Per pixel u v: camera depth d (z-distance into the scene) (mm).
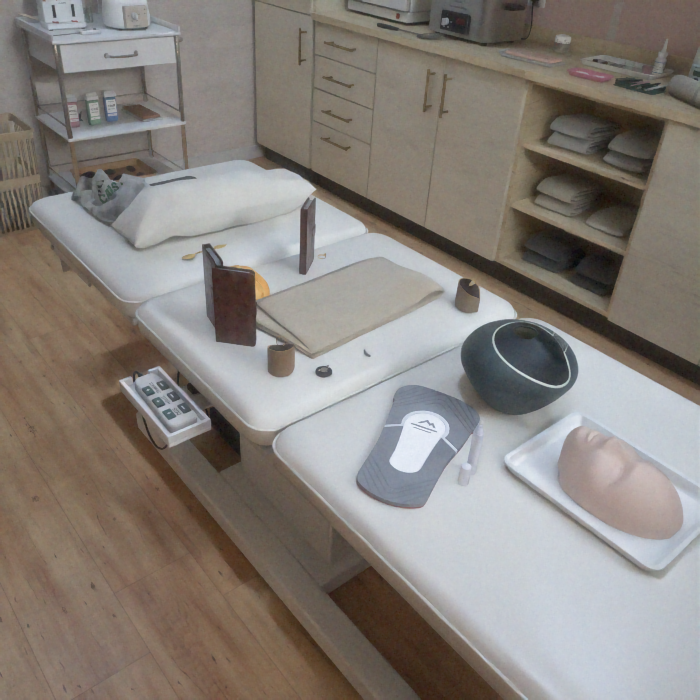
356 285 1512
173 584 1599
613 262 2662
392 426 1142
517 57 2556
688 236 2185
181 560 1656
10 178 2914
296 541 1623
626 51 2618
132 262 1584
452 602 887
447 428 1147
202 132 3754
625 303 2437
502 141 2625
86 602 1547
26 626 1490
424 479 1044
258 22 3581
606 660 824
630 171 2377
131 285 1503
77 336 2413
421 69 2823
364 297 1466
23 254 2890
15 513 1745
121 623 1509
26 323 2462
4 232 3041
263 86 3730
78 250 1642
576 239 2820
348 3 3260
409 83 2899
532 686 803
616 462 1012
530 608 878
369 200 3437
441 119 2826
